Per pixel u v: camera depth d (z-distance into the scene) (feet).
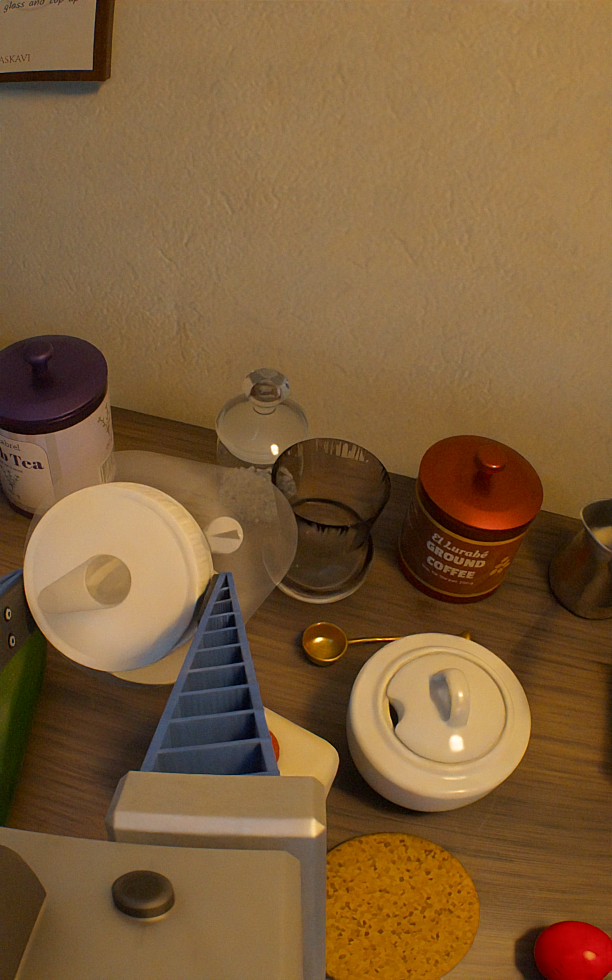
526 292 1.640
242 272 1.781
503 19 1.190
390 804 1.440
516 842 1.395
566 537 1.989
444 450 1.719
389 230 1.613
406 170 1.497
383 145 1.467
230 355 1.976
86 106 1.517
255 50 1.358
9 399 1.587
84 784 1.389
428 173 1.491
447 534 1.643
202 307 1.882
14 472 1.705
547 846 1.389
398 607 1.779
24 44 1.364
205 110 1.485
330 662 1.617
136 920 0.191
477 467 1.687
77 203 1.723
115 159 1.614
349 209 1.597
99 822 1.338
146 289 1.877
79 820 1.334
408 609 1.778
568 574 1.787
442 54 1.284
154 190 1.660
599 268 1.545
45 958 0.166
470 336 1.764
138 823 0.255
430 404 1.941
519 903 1.297
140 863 0.220
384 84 1.363
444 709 1.345
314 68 1.367
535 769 1.516
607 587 1.729
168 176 1.625
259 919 0.196
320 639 1.685
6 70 1.422
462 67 1.295
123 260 1.825
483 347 1.777
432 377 1.878
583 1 1.102
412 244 1.625
